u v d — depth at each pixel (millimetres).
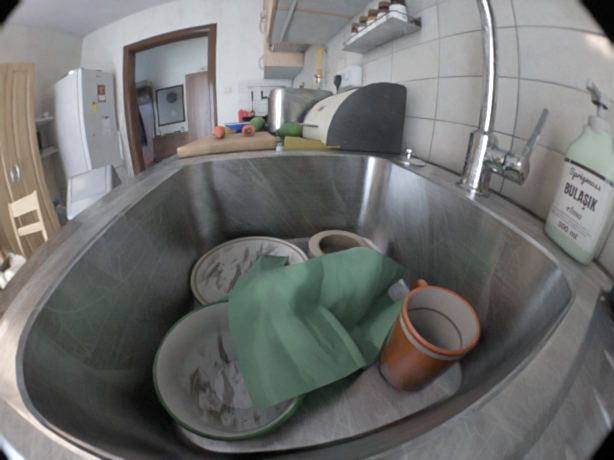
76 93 954
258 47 1715
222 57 1701
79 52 990
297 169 374
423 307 203
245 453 123
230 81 1871
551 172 148
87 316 91
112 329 113
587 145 56
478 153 194
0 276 316
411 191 302
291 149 407
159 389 118
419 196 285
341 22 612
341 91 830
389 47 434
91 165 1376
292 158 363
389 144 445
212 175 349
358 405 168
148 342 155
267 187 379
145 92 2645
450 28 224
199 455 106
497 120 221
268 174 369
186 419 109
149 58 2333
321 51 895
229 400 166
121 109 1684
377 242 410
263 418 140
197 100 2769
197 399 149
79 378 63
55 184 1282
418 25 296
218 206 377
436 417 58
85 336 83
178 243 272
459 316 173
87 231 118
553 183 148
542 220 170
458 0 161
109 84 1350
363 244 382
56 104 897
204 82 2639
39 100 726
